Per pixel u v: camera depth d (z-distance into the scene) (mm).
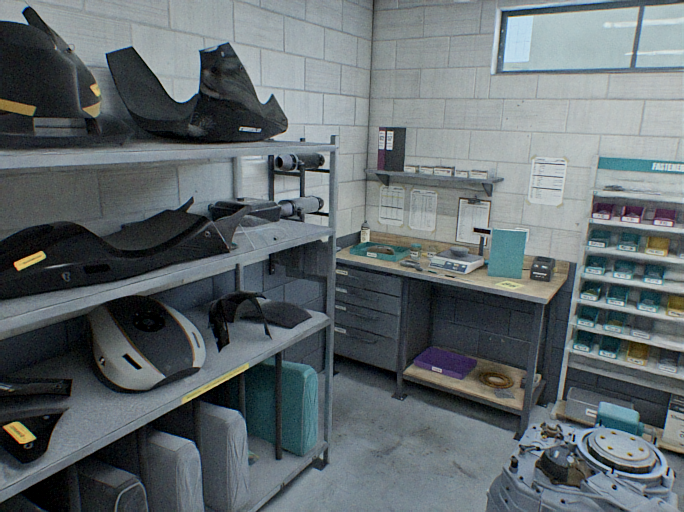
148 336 1889
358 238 4016
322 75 3294
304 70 3138
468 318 3740
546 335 3457
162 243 1711
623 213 2999
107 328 1886
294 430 2622
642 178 2965
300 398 2563
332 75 3385
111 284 1558
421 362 3524
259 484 2436
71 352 2125
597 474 1224
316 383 2614
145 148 1615
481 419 3296
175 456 1904
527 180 3328
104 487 1738
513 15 3276
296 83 3089
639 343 3125
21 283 1384
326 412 2737
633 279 2965
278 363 2480
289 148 2106
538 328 2912
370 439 3051
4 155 1223
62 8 1903
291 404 2604
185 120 1877
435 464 2845
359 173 3873
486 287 2990
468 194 3559
